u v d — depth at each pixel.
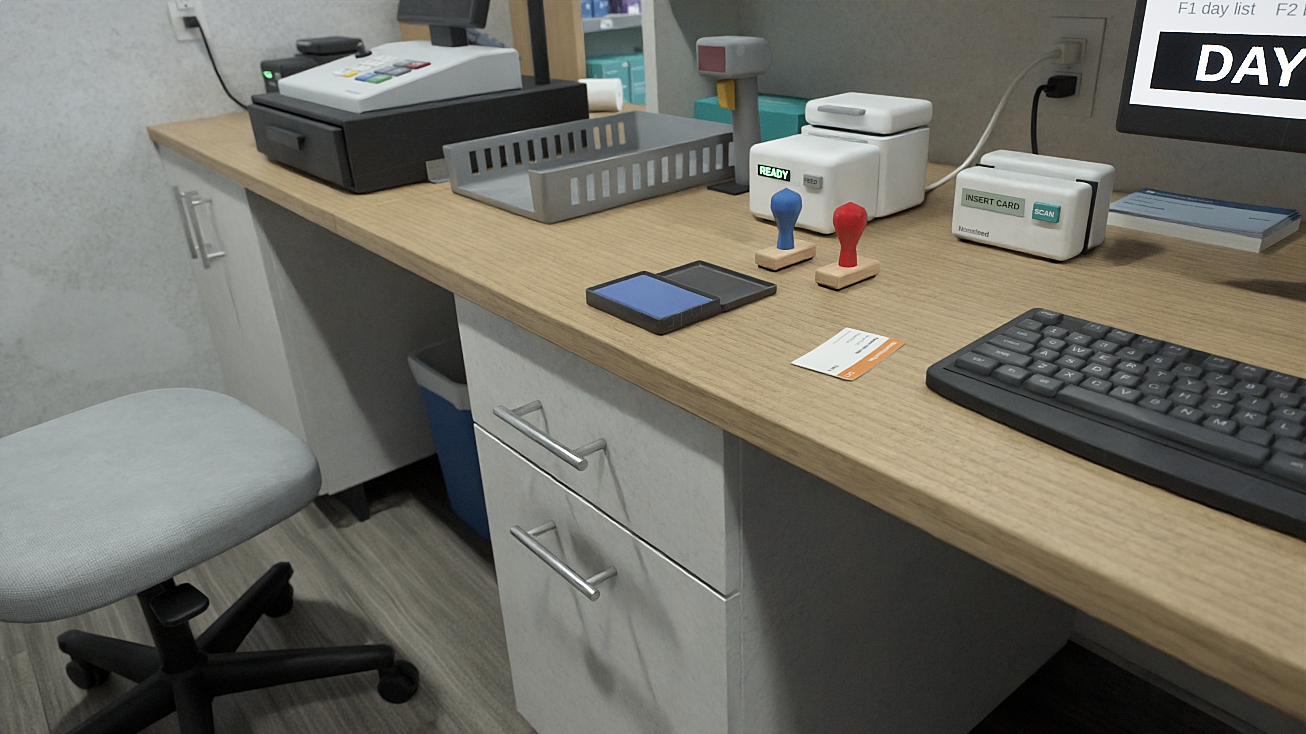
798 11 1.395
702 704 0.853
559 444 0.834
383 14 2.209
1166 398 0.579
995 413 0.602
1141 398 0.587
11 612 0.987
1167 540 0.482
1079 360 0.631
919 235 0.983
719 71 1.109
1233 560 0.465
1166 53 0.720
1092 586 0.468
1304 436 0.536
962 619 1.081
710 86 1.504
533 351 0.899
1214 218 0.925
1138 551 0.475
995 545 0.509
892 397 0.646
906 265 0.898
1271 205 0.981
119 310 2.041
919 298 0.816
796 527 0.796
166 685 1.315
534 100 1.405
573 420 0.878
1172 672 1.246
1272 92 0.673
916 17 1.242
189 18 1.920
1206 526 0.491
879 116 0.993
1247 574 0.454
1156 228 0.946
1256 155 0.977
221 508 1.092
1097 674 1.319
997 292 0.819
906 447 0.582
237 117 2.004
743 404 0.648
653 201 1.170
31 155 1.850
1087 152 1.117
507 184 1.279
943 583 1.018
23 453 1.223
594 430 0.852
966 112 1.228
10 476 1.171
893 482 0.555
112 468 1.180
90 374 2.044
